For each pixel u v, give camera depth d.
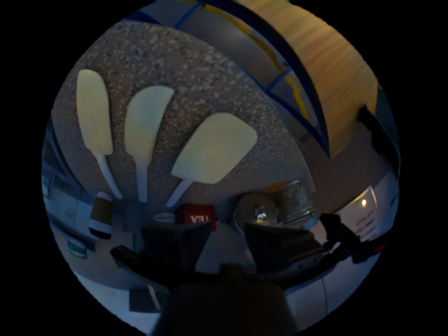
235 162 0.109
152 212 0.303
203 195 0.218
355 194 0.584
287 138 0.113
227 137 0.085
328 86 0.083
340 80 0.061
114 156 0.087
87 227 0.156
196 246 0.073
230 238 0.656
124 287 0.119
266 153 0.132
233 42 0.410
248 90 0.065
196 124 0.084
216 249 0.547
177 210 0.275
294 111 0.476
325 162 1.036
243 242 0.701
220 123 0.071
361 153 0.557
